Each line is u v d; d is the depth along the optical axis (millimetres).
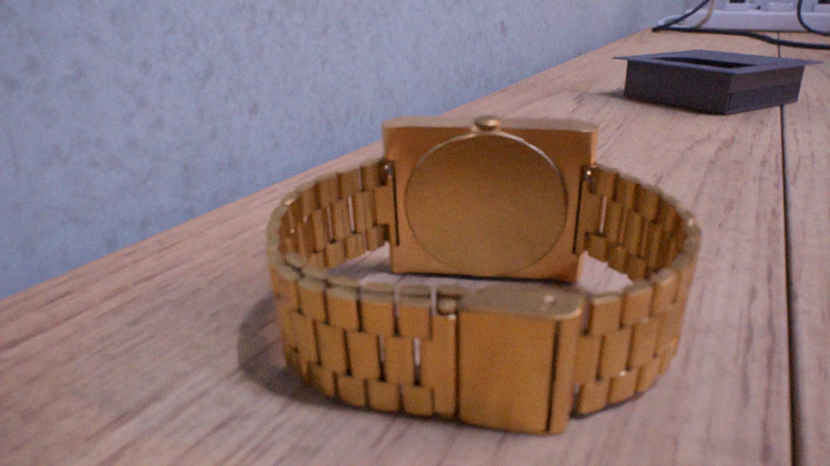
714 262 160
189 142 210
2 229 160
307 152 268
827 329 129
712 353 122
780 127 304
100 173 182
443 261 151
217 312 139
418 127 137
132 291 149
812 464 93
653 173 232
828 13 757
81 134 175
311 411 107
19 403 109
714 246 169
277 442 100
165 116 199
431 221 146
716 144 271
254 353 123
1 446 99
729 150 261
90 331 132
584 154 133
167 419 105
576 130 131
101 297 146
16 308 141
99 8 173
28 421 105
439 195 142
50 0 161
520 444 99
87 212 181
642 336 99
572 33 604
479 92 424
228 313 138
